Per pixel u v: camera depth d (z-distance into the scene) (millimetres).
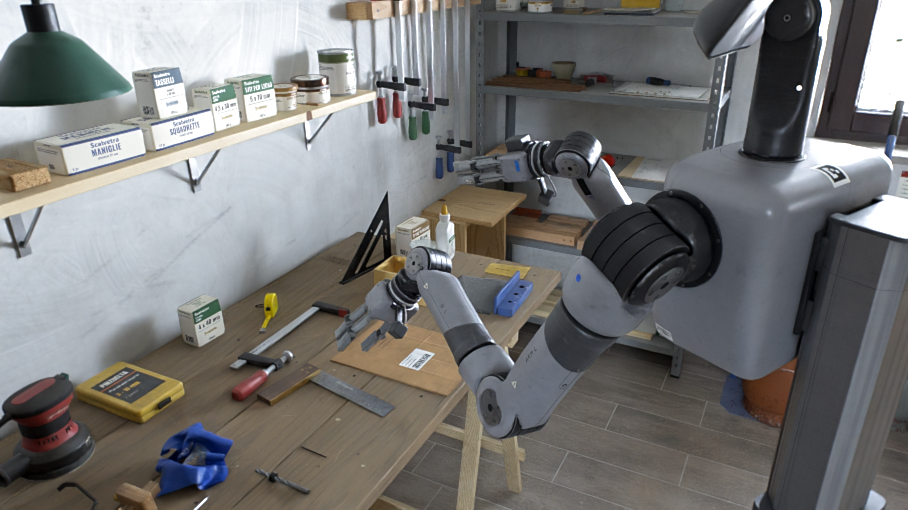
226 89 1481
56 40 921
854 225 735
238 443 1234
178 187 1553
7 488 1136
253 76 1572
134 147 1277
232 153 1683
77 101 909
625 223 765
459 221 2529
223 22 1585
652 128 2780
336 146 2058
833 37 2523
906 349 800
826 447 829
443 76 2358
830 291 776
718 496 2175
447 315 1096
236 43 1633
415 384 1392
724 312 811
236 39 1630
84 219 1359
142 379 1373
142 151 1294
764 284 770
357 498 1106
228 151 1670
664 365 2870
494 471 2292
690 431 2472
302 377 1401
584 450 2384
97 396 1323
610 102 2481
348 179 2145
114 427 1281
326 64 1804
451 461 2340
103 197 1388
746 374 837
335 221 2123
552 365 877
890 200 804
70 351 1385
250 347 1539
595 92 2532
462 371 1046
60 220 1314
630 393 2690
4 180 1100
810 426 840
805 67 789
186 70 1513
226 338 1576
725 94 2467
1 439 1288
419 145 2506
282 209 1884
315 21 1869
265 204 1818
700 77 2620
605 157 2648
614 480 2247
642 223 763
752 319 790
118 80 973
